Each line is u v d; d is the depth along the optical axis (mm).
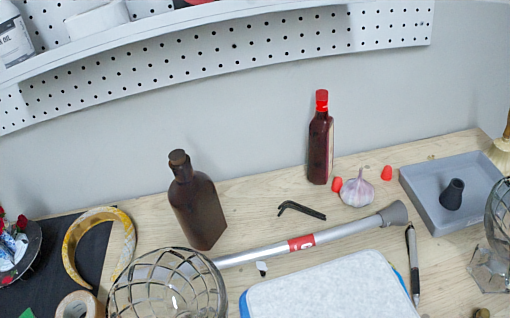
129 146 518
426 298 341
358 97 517
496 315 291
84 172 539
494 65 497
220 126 520
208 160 564
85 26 275
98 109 462
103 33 282
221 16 292
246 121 520
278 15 388
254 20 389
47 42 355
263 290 391
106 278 443
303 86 490
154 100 469
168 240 490
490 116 590
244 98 491
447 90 528
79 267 464
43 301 413
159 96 466
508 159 455
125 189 582
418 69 491
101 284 435
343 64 472
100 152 516
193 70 425
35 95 402
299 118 531
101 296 418
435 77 506
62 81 398
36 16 327
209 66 425
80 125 474
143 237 501
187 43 397
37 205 576
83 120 470
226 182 578
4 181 520
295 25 400
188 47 401
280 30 403
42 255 492
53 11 330
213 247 467
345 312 346
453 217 424
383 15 400
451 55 476
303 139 562
